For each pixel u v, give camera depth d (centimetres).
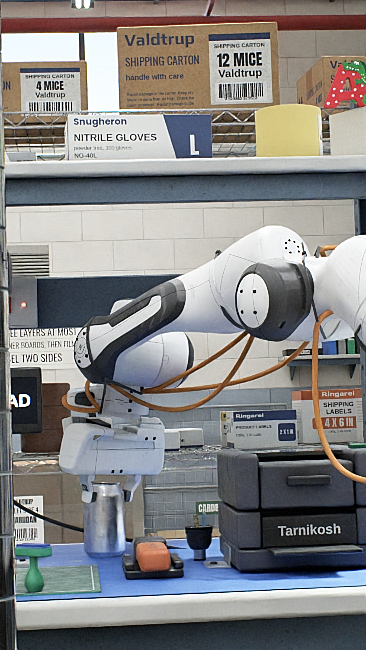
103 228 919.0
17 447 905.2
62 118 284.4
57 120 284.3
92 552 216.8
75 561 213.3
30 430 206.5
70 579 188.1
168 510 910.5
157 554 185.7
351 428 302.3
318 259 176.4
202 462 914.3
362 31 941.9
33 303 239.7
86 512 217.9
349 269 166.1
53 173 216.5
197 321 191.3
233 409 918.2
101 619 169.2
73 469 211.0
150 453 222.6
